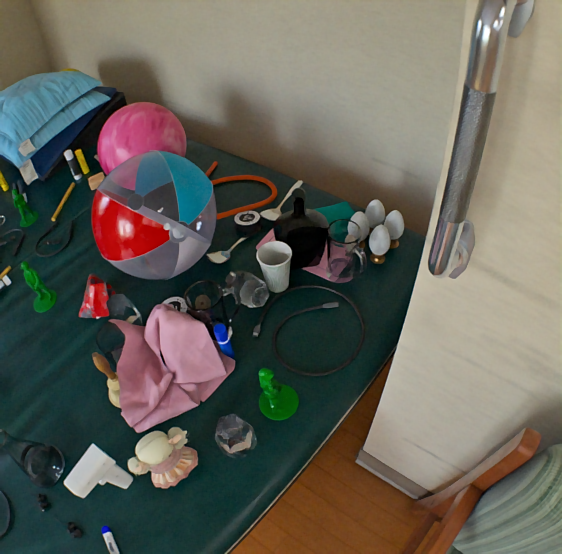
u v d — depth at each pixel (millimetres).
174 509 683
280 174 1337
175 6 1407
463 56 304
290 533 1060
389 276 1016
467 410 648
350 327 928
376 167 1360
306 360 883
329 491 1139
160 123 1151
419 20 900
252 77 1442
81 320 1001
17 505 676
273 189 1253
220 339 836
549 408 499
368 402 1324
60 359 925
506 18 208
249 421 802
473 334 527
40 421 817
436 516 715
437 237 370
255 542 1047
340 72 1188
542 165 318
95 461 603
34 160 1397
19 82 1431
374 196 1455
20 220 1325
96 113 1584
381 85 1127
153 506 687
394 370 726
